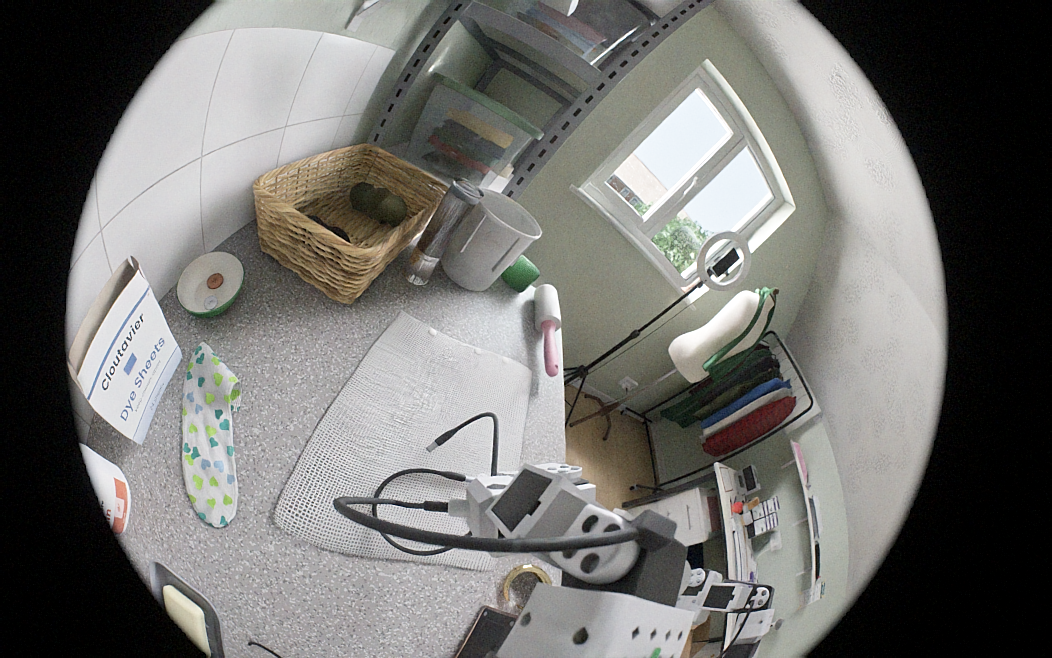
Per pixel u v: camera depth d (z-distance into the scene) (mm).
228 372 171
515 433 367
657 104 759
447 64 501
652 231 1292
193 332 162
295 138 258
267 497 149
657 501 1417
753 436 1307
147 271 95
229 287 211
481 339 439
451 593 188
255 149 193
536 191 1138
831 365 910
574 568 54
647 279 1376
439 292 445
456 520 244
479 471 297
